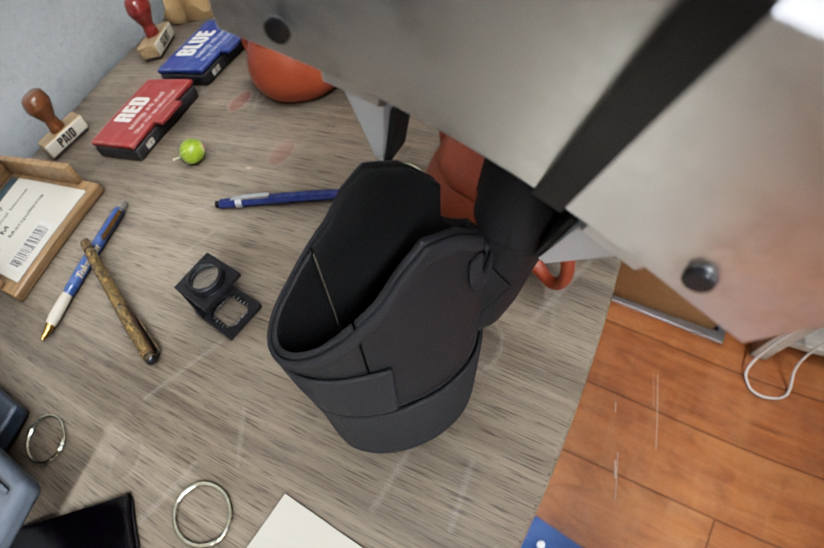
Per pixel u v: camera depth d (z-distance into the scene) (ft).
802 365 2.899
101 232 1.198
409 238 0.519
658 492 2.961
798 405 2.821
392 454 0.804
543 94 0.193
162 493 0.905
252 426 0.900
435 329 0.490
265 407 0.906
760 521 2.664
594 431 3.268
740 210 0.173
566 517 3.128
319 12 0.231
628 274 3.246
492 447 0.757
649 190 0.199
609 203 0.228
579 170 0.214
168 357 1.017
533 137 0.225
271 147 1.175
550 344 0.785
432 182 0.434
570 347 0.772
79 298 1.177
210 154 1.237
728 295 0.218
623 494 3.044
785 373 2.917
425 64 0.225
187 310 1.049
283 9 0.244
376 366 0.515
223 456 0.895
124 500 0.900
